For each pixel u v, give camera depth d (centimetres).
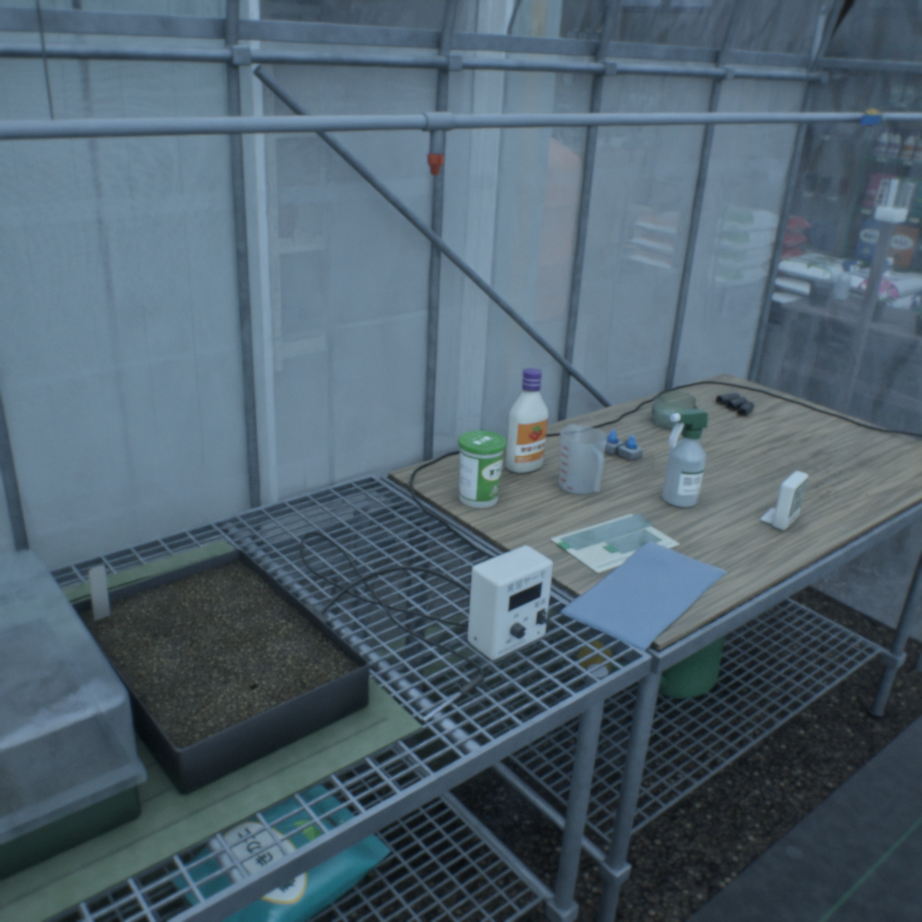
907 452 206.0
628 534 164.2
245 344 164.7
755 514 174.3
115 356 152.1
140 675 113.9
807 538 166.5
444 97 172.3
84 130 86.9
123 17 133.2
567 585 148.1
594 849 166.8
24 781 96.9
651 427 212.4
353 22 364.2
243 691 112.1
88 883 91.6
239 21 144.3
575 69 187.9
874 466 197.9
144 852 95.5
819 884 184.8
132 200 250.2
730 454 200.1
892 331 407.4
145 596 129.9
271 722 107.5
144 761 107.5
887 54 678.6
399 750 188.2
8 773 97.8
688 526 168.6
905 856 192.3
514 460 184.9
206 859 95.7
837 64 240.8
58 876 92.2
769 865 188.8
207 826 99.1
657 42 879.1
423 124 111.6
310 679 114.9
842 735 226.9
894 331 407.5
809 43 761.7
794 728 228.5
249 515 166.6
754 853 191.7
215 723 106.7
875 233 725.5
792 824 199.5
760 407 228.1
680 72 208.6
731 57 224.8
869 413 438.7
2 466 144.6
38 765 99.1
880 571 301.7
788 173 260.1
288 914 142.9
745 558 158.8
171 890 176.7
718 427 214.4
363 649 131.0
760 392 238.4
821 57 244.6
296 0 404.7
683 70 209.1
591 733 136.2
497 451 166.1
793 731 227.5
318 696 111.2
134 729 112.3
